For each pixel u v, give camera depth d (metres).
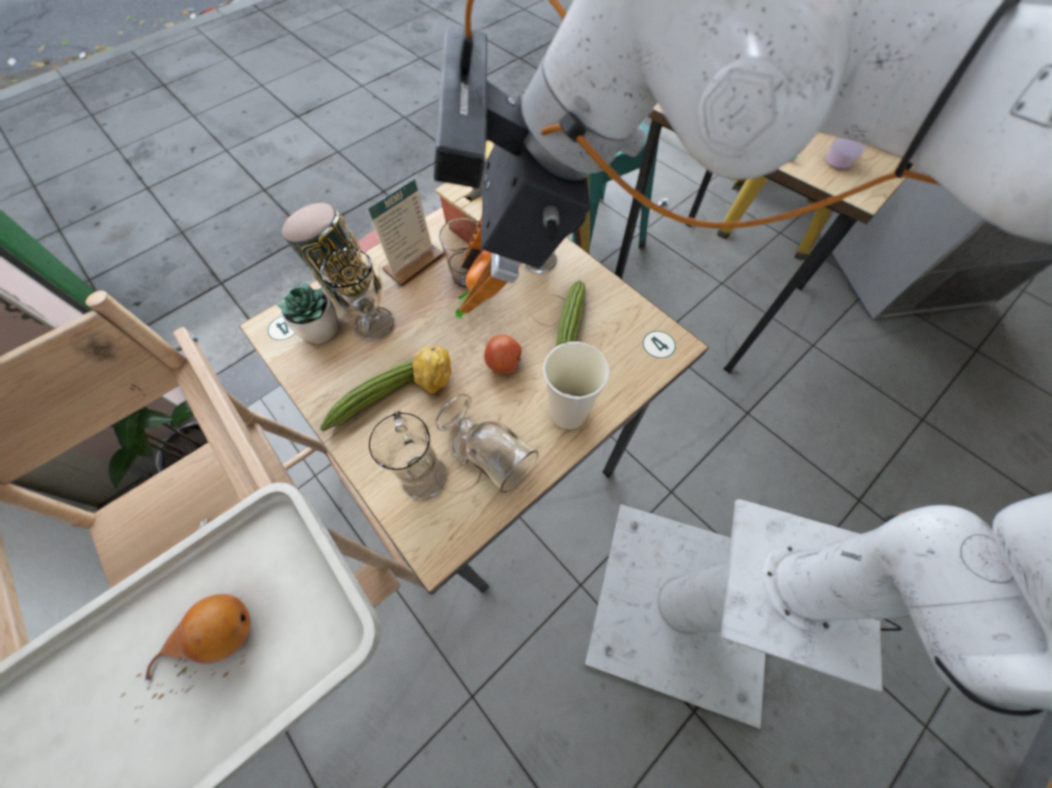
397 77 2.485
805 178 0.969
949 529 0.430
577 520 1.357
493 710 1.144
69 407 0.691
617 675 1.162
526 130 0.307
